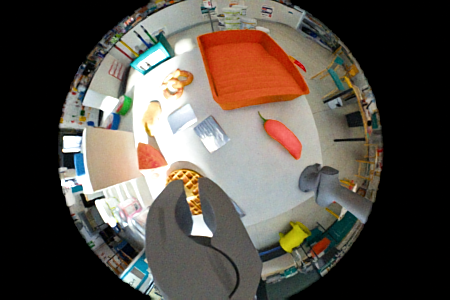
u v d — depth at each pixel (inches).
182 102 11.52
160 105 11.86
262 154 10.84
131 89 12.59
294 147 8.75
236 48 10.32
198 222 11.93
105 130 6.76
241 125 10.96
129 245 60.09
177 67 11.47
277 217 40.46
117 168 8.12
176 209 2.44
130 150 11.31
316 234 27.73
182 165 11.77
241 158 11.09
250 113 10.81
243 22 19.73
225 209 2.48
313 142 10.01
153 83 11.95
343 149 33.43
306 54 32.57
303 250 26.85
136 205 11.91
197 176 11.16
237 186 11.23
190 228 3.69
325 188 5.80
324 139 36.24
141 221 8.49
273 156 10.72
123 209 8.86
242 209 11.27
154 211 2.07
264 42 8.69
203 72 11.13
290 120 10.32
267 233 41.18
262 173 10.91
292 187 10.54
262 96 7.64
